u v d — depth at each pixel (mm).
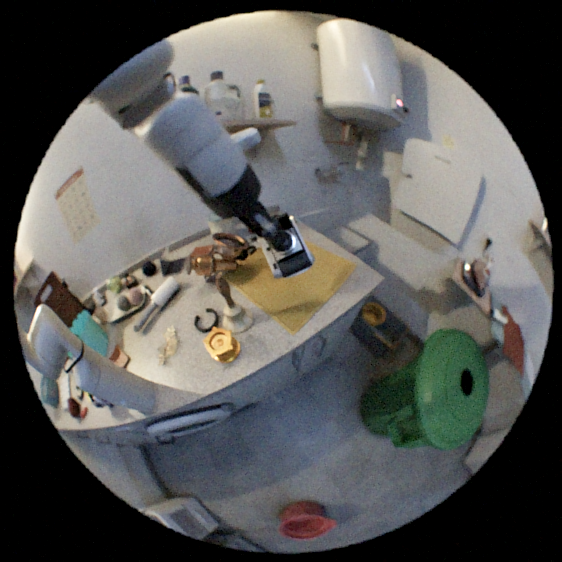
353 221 1293
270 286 483
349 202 1200
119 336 349
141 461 331
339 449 654
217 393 291
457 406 226
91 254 386
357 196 1127
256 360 332
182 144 83
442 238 674
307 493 414
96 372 116
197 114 70
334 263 544
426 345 480
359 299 434
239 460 617
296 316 407
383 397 625
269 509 300
